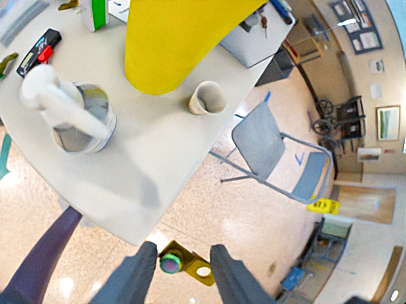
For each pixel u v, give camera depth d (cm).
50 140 15.4
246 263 135.9
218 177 117.5
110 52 19.8
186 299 99.6
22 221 41.9
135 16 8.7
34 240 44.8
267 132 79.4
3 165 37.0
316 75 186.3
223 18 8.2
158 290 88.2
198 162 27.5
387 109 102.1
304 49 165.6
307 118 203.4
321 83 190.1
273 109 154.6
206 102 27.4
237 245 128.0
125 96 21.5
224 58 31.0
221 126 29.9
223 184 119.7
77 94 7.0
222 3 6.5
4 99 8.8
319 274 171.7
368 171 213.1
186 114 26.5
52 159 15.6
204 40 11.1
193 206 107.0
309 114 209.4
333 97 190.1
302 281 189.3
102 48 19.0
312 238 247.7
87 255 66.7
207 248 111.9
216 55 30.0
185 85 26.4
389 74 67.7
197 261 10.3
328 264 173.1
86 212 17.9
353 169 255.8
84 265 63.5
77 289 53.3
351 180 255.3
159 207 23.8
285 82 173.8
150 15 8.0
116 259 76.9
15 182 43.4
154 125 23.8
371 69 94.1
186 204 104.4
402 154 98.5
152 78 17.9
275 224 157.8
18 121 11.6
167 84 20.4
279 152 84.9
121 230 20.4
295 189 63.9
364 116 118.7
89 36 17.3
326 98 203.6
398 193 103.3
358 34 75.7
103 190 19.6
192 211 106.5
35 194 52.9
